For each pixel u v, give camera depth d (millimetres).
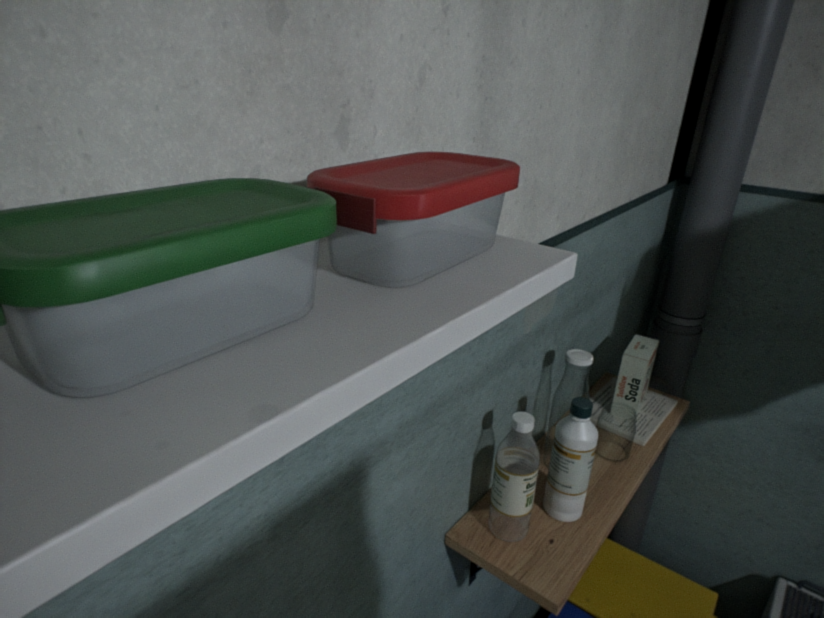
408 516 785
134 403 238
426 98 557
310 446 570
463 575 1023
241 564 540
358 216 339
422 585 891
